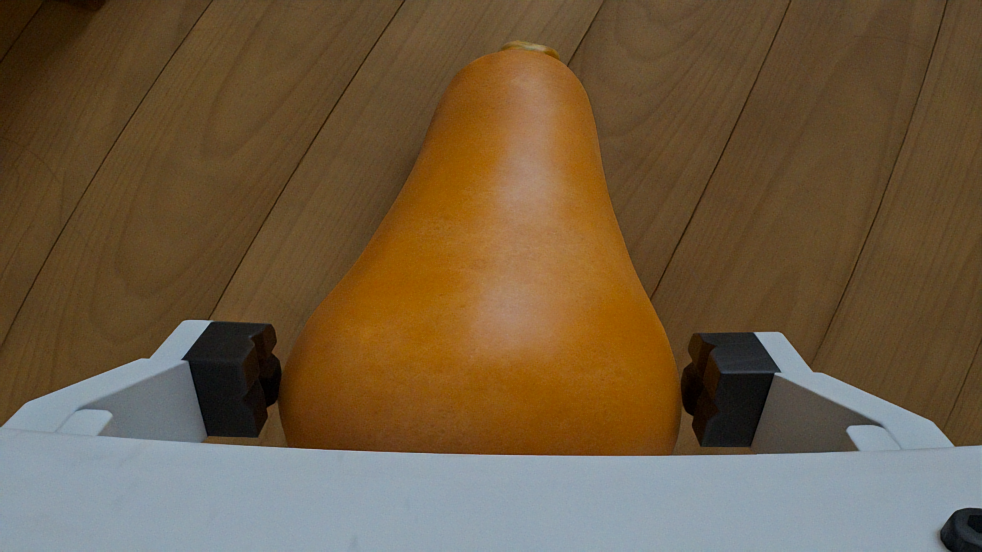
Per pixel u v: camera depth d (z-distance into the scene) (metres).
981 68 0.180
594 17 0.175
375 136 0.168
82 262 0.161
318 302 0.164
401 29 0.171
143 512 0.062
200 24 0.169
